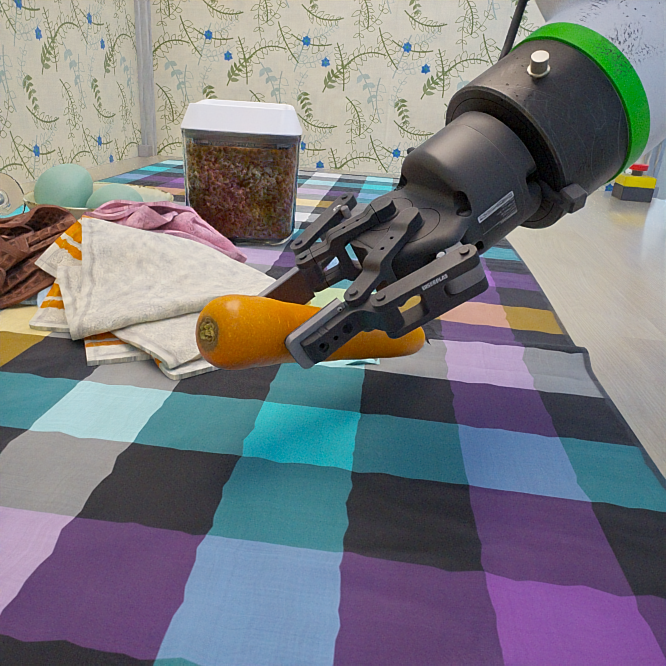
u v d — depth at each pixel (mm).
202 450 332
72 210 609
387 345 389
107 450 326
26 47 1033
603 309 611
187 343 428
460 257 291
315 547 267
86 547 258
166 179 1199
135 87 1467
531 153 330
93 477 303
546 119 312
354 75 1443
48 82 1107
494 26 1369
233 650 216
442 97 1438
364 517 288
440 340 489
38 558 251
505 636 230
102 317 444
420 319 302
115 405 370
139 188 755
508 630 232
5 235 557
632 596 253
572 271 743
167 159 1497
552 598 249
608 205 1263
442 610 239
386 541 274
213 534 271
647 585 259
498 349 479
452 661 218
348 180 1353
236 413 371
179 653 214
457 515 294
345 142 1504
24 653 210
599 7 335
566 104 315
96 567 248
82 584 240
